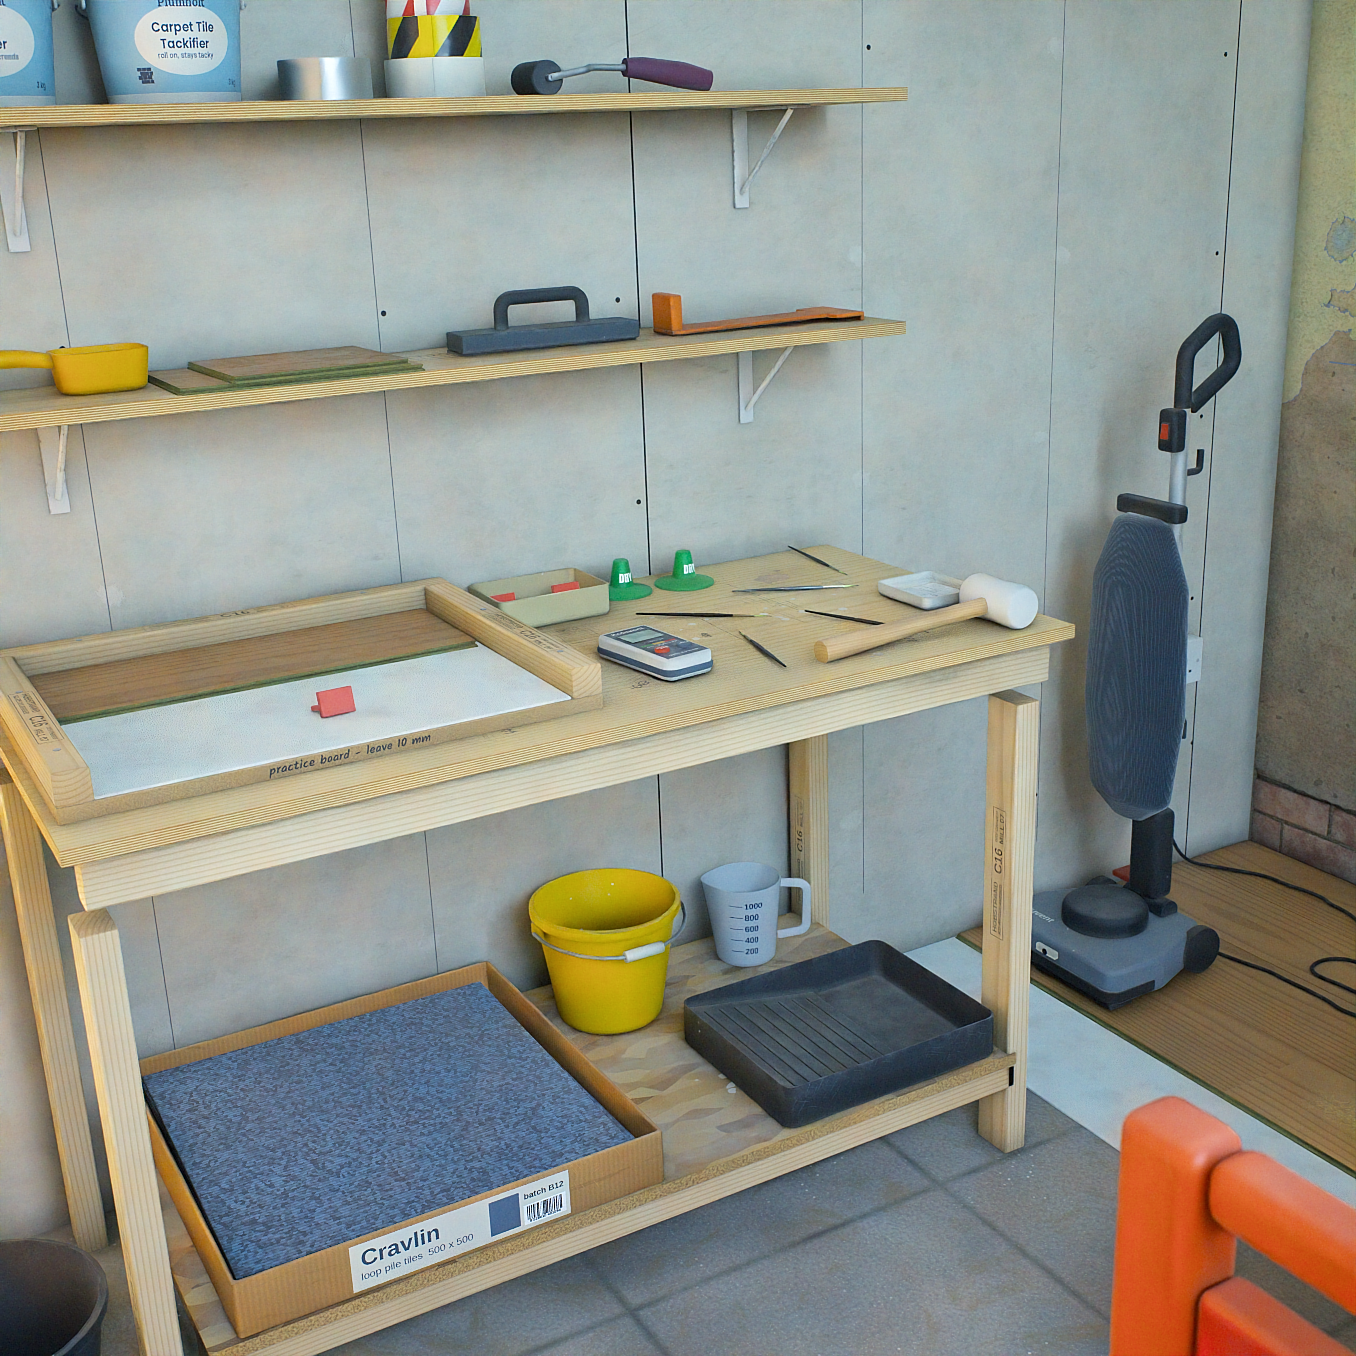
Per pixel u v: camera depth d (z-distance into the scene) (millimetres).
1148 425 3008
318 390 2002
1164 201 2891
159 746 1824
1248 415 3131
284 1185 2036
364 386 2029
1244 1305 740
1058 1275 2175
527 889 2595
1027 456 2883
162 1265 1794
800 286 2565
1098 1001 2814
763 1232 2281
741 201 2470
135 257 2070
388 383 2044
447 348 2286
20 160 1879
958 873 3055
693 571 2476
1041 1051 2694
